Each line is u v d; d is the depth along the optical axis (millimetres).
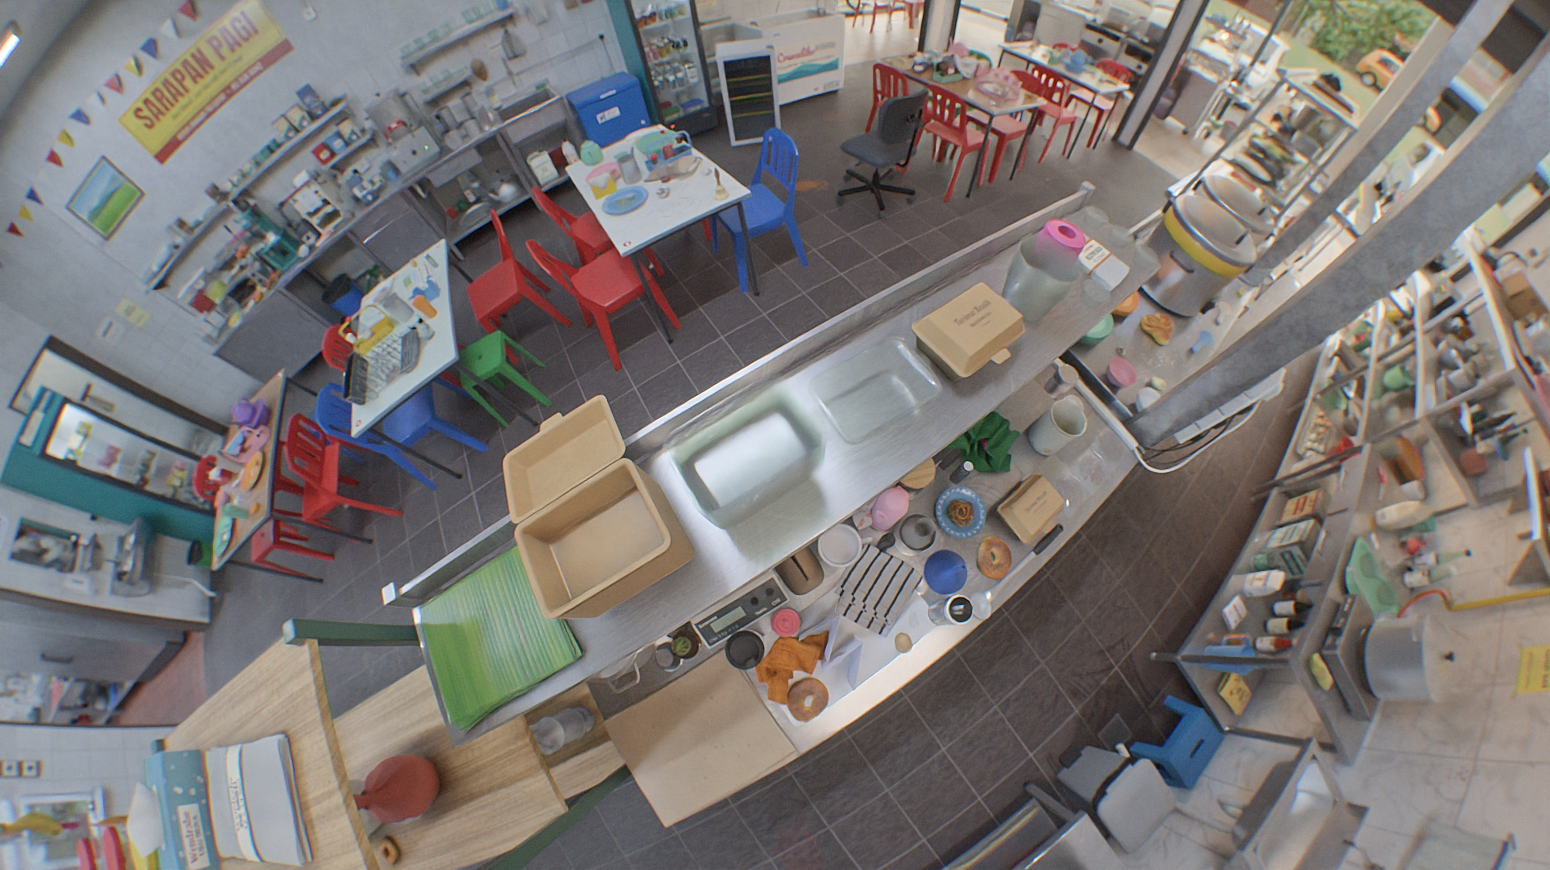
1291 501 1330
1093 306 661
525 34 2276
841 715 811
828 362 646
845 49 4484
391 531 1986
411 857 485
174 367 1884
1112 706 1340
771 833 1291
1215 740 1018
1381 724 463
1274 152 1208
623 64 2933
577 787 874
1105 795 951
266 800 219
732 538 542
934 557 927
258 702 293
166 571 1507
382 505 2067
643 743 797
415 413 1800
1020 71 2310
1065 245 612
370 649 1679
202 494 1365
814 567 909
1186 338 1201
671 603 511
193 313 1823
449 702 446
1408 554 676
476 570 545
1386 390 1036
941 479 1024
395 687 653
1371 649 517
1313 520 1108
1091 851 813
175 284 1570
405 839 503
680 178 1877
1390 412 984
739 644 776
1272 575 1146
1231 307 1253
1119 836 849
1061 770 1263
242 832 189
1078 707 1368
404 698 643
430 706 637
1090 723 1328
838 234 2645
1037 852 863
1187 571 1528
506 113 2647
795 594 934
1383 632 501
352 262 2742
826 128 3354
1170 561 1565
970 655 1536
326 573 1888
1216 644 1204
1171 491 1710
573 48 2572
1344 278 358
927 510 994
